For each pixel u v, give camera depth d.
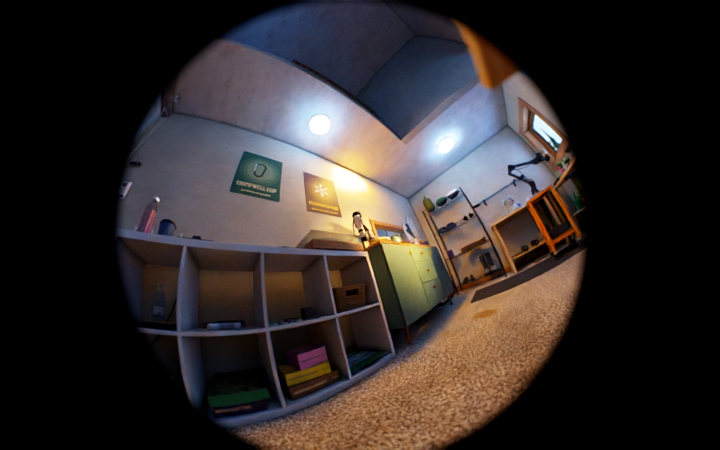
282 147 1.732
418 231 3.167
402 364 0.687
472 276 2.243
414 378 0.507
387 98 2.489
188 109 0.918
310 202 1.589
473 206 2.472
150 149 0.614
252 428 0.238
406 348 0.909
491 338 0.533
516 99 1.158
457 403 0.256
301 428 0.279
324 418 0.340
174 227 0.502
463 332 0.787
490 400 0.195
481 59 0.077
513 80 0.914
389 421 0.281
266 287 0.938
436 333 0.988
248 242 0.999
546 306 0.428
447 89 1.552
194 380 0.280
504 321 0.614
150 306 0.398
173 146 0.790
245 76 0.944
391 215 2.671
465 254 2.598
